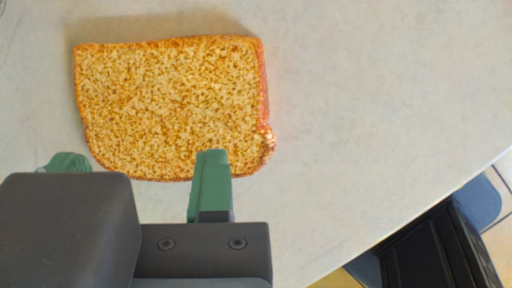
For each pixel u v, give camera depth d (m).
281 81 0.232
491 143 0.223
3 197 0.082
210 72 0.223
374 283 1.153
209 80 0.225
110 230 0.077
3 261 0.065
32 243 0.070
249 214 0.270
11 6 0.243
